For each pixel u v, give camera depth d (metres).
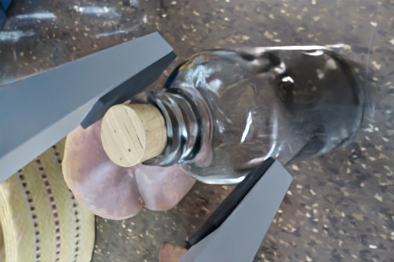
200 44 0.253
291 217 0.240
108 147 0.146
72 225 0.298
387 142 0.211
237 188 0.157
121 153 0.144
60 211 0.292
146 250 0.292
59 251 0.294
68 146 0.245
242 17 0.239
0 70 0.343
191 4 0.252
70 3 0.298
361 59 0.212
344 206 0.225
